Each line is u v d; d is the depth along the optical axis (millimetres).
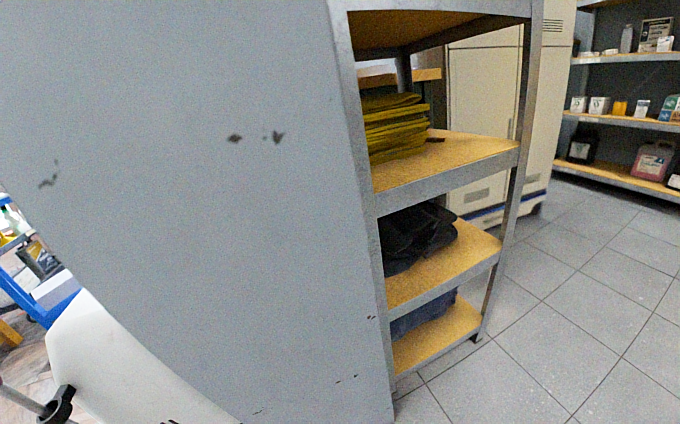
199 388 244
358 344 321
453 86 810
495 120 915
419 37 533
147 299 178
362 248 246
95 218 139
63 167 120
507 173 1067
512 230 499
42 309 1020
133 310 177
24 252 1221
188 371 227
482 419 527
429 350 635
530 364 616
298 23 142
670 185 990
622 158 1369
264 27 136
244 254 198
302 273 230
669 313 592
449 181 357
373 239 342
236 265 199
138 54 115
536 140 1017
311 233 215
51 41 92
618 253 884
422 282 481
